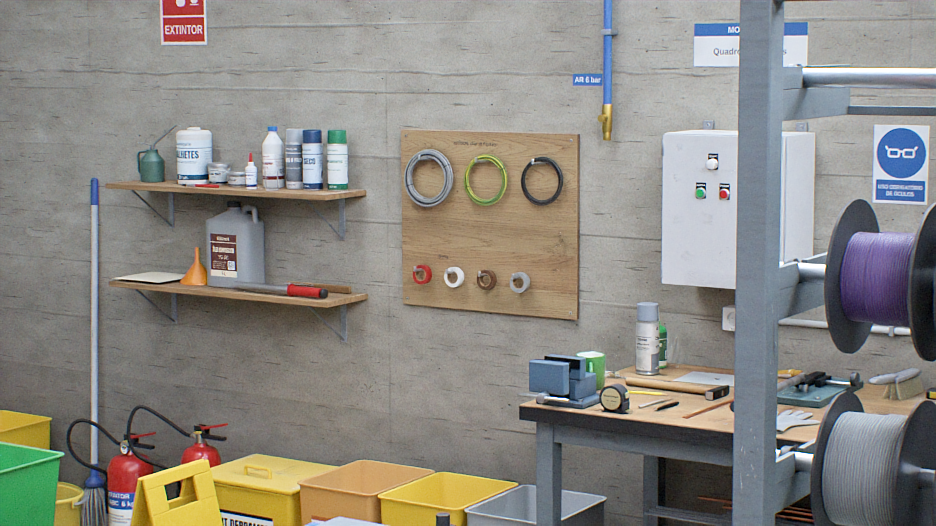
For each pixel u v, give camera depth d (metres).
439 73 5.340
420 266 5.390
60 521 5.938
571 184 5.107
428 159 5.344
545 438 4.440
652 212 4.992
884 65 4.570
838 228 2.023
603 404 4.325
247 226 5.666
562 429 4.415
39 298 6.421
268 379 5.858
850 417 2.095
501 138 5.221
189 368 6.050
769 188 1.973
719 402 4.435
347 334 5.651
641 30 4.946
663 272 4.747
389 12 5.416
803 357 4.788
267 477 5.465
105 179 6.168
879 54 4.574
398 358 5.549
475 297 5.338
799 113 2.077
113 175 6.145
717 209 4.637
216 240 5.722
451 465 5.482
